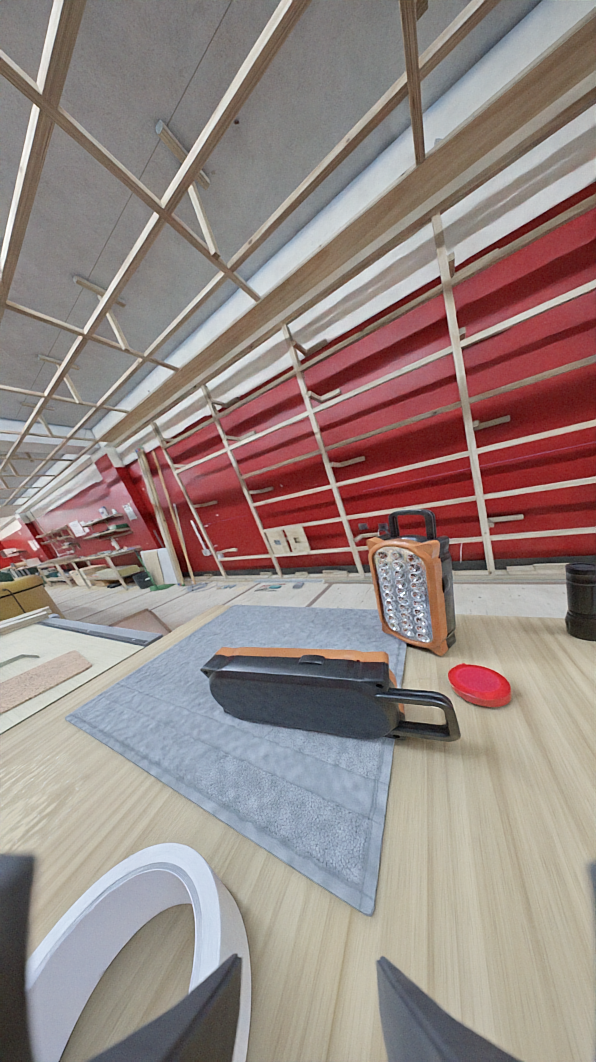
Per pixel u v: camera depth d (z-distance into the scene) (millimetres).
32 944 143
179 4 761
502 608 1322
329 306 1658
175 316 1868
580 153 1035
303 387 1761
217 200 1245
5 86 833
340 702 206
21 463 4011
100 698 357
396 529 321
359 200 1296
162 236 1347
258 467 2465
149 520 3749
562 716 205
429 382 1569
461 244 1283
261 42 691
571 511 1495
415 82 811
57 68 661
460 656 295
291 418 1895
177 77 883
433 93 1046
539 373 1334
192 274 1584
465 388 1355
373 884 137
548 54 808
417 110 873
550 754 181
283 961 121
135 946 135
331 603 1837
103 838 188
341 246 1287
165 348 2171
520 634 310
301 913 134
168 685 354
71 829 199
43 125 744
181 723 279
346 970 116
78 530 5458
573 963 106
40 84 683
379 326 1426
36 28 752
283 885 146
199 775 217
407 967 113
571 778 166
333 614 461
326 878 143
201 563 3651
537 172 1099
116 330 1626
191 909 144
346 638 376
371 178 1245
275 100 978
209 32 814
